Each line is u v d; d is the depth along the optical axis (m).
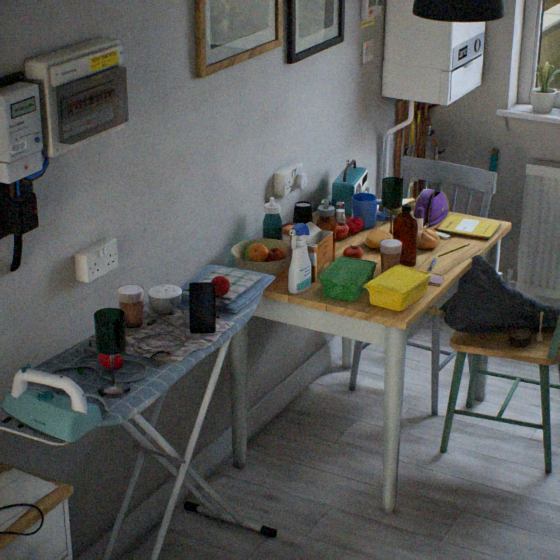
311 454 4.526
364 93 4.969
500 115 5.353
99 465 3.761
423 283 3.972
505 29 5.240
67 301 3.451
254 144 4.236
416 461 4.486
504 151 5.438
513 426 4.722
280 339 4.720
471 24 5.050
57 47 3.196
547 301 5.579
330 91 4.687
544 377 4.305
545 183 5.288
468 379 5.072
